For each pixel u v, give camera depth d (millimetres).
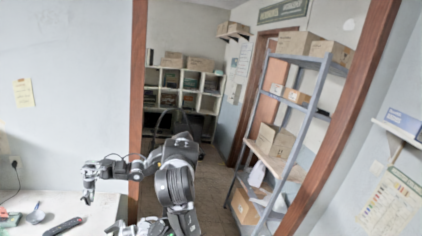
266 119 2582
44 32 669
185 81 3390
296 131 1544
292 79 1458
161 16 2638
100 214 1126
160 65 3140
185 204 585
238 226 2042
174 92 3636
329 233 1218
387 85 581
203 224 2235
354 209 987
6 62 750
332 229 1189
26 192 1266
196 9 2483
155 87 3319
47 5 580
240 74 2520
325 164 1024
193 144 630
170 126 3921
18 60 750
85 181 926
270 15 1472
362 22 584
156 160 814
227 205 2506
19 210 1136
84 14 624
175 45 3006
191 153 596
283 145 1492
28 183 1271
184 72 3338
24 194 1250
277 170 1381
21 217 1077
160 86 3269
